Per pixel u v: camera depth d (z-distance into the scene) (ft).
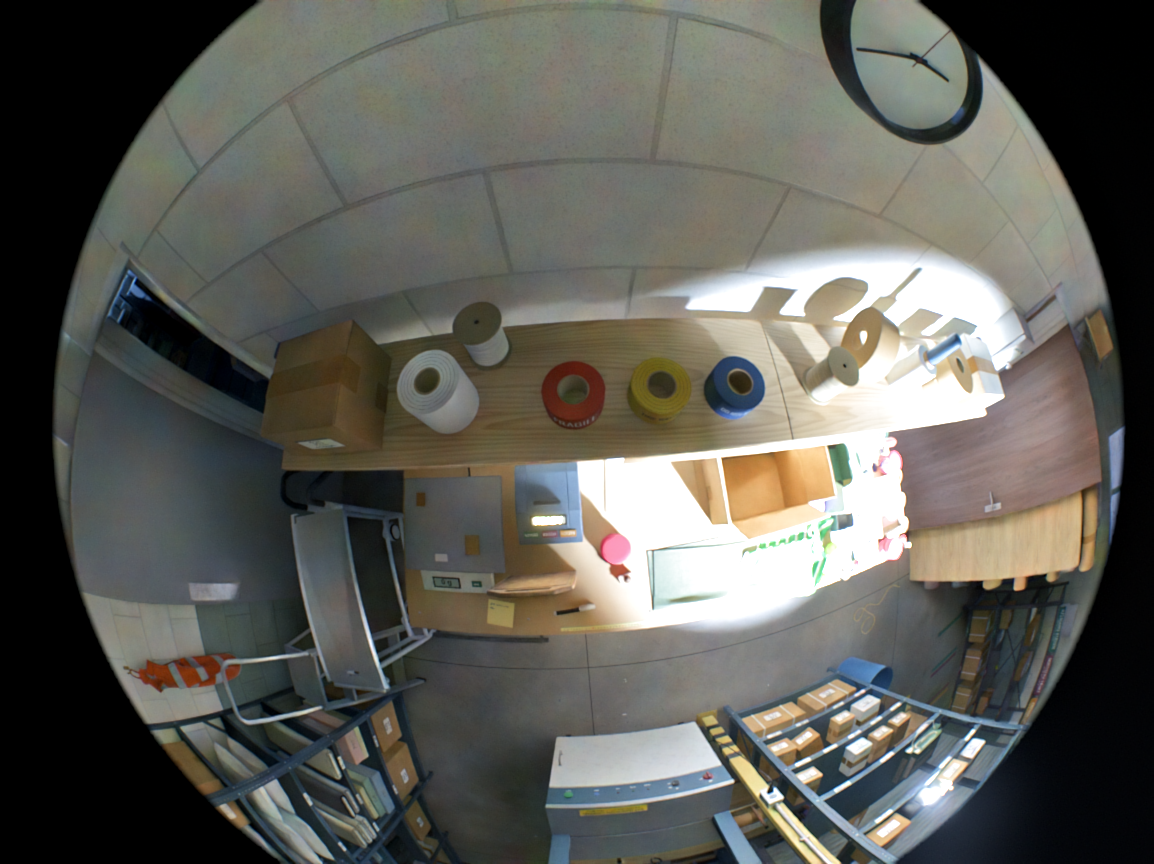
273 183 0.704
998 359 1.704
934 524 4.872
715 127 0.865
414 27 0.368
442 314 1.926
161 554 1.360
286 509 4.464
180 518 1.920
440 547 3.246
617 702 5.204
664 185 1.170
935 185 0.719
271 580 3.633
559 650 5.577
